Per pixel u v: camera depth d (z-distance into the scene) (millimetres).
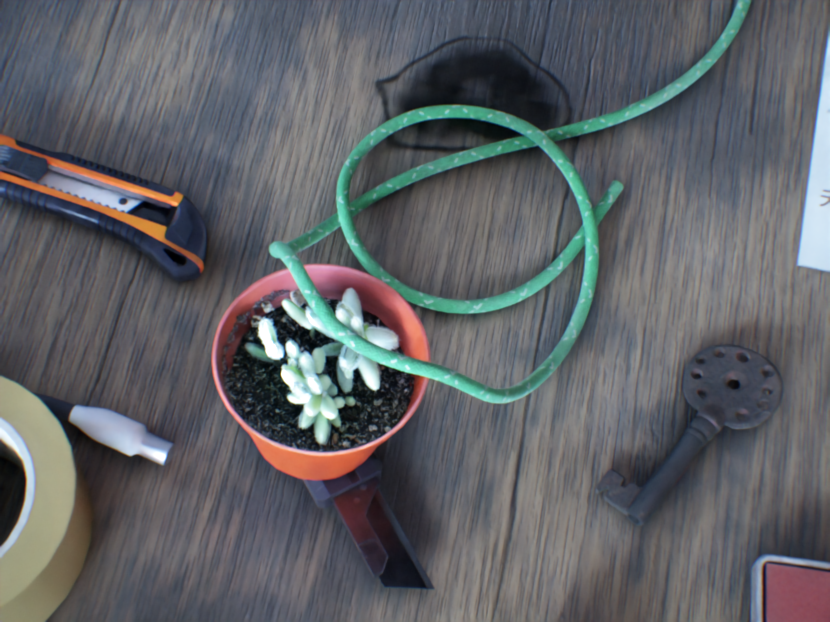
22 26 780
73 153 746
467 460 681
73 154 746
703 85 783
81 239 724
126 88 765
